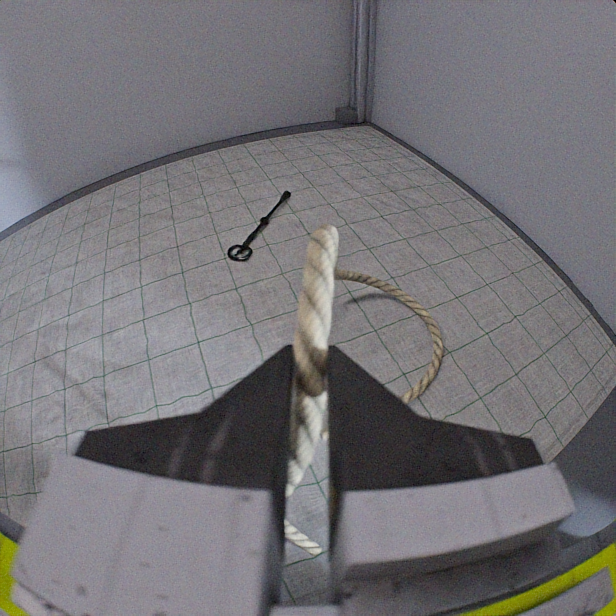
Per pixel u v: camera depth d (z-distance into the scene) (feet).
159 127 1.847
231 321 1.089
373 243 1.324
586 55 0.572
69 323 1.098
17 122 1.226
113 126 1.677
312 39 1.730
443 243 1.330
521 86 1.007
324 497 0.742
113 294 1.186
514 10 0.732
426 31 1.314
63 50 1.059
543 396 0.870
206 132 2.029
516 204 1.392
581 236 1.071
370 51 1.811
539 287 1.170
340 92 2.146
